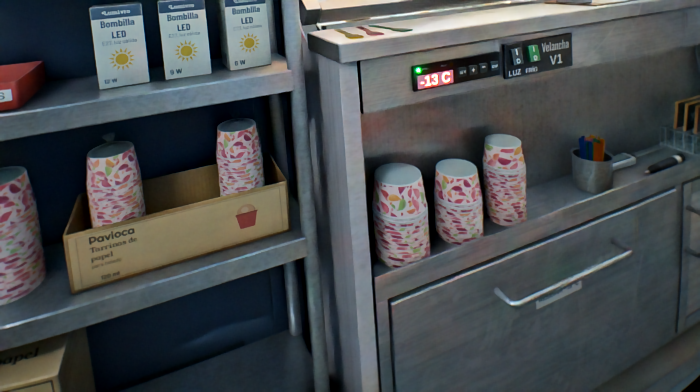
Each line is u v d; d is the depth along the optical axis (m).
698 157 0.877
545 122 0.845
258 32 0.636
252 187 0.640
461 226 0.681
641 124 0.953
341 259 0.634
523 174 0.724
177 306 0.742
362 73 0.580
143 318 0.722
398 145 0.724
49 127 0.499
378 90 0.590
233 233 0.611
